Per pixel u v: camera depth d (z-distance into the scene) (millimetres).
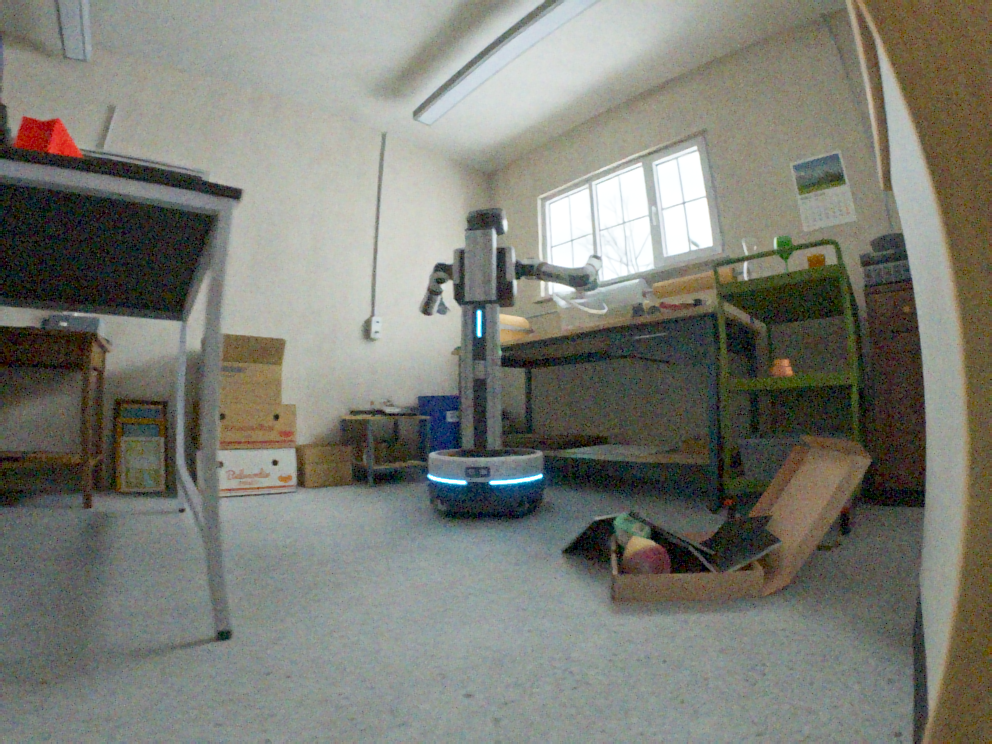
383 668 651
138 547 1087
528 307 3532
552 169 3390
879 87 425
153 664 539
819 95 1849
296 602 888
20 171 470
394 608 902
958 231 228
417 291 3383
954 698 195
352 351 2981
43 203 611
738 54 2189
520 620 851
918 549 895
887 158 584
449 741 473
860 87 1671
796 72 1931
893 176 596
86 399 1456
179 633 659
